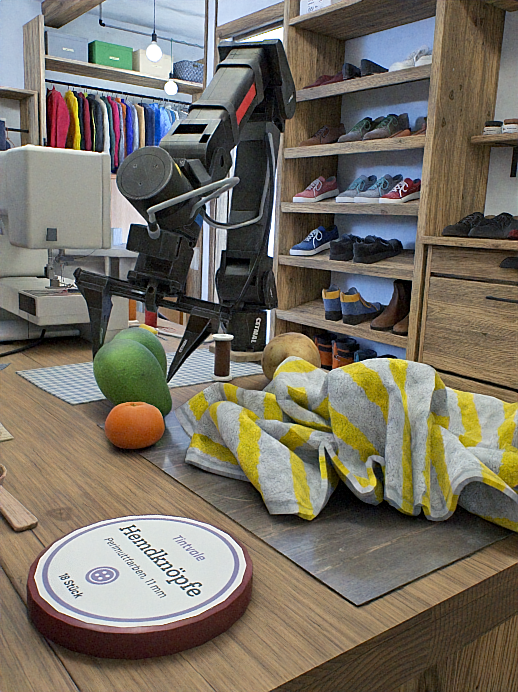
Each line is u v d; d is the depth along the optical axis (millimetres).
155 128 6437
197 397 583
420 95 2799
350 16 2746
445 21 2254
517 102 2442
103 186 928
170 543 379
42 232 887
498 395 2198
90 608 313
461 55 2337
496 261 2161
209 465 518
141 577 342
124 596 324
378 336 2631
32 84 5783
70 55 5778
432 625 355
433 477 473
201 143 697
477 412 632
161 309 4675
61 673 289
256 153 897
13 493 469
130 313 1212
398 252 2813
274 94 885
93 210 925
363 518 449
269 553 400
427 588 368
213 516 446
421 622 348
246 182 901
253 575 374
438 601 356
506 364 2163
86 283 653
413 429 489
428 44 2744
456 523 447
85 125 5946
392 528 436
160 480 503
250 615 337
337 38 3082
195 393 754
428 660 359
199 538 386
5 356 902
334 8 2671
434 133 2324
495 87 2490
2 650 302
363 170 3104
